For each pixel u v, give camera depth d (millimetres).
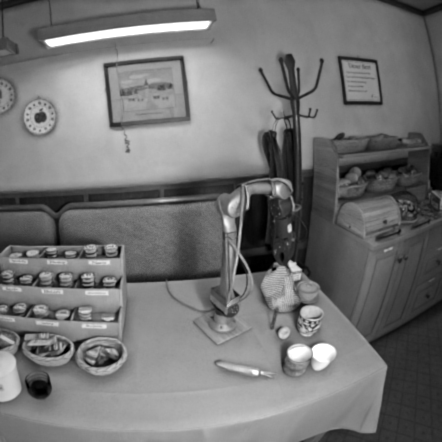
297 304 825
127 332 919
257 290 1011
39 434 556
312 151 1526
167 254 1608
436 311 700
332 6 1338
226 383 589
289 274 882
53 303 998
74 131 1836
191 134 1690
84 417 561
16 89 1881
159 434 484
